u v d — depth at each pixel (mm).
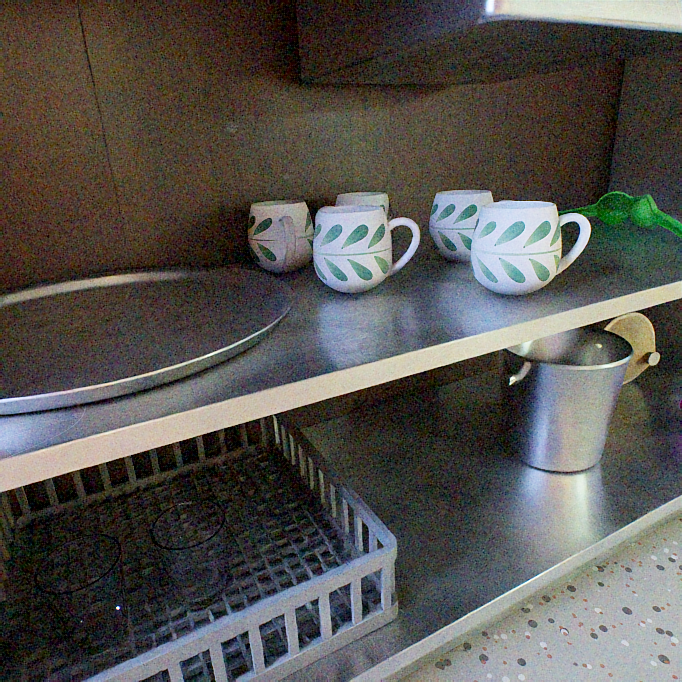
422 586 594
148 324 514
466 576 604
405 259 586
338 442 894
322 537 662
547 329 488
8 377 403
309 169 805
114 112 659
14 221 644
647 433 871
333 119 798
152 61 661
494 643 656
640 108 1042
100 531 692
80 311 572
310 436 917
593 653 636
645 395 997
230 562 628
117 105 658
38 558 661
